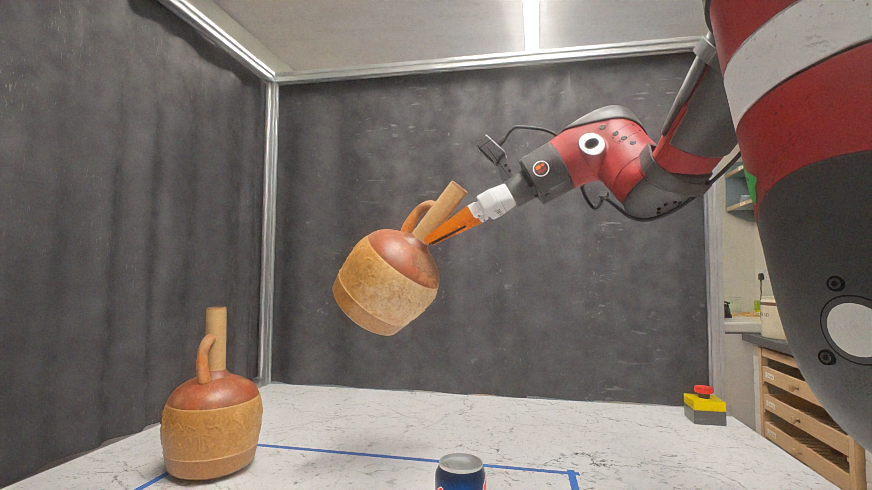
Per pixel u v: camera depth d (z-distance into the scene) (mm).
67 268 840
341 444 908
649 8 2378
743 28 222
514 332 1286
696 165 527
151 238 1012
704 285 1210
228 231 1268
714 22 251
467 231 1333
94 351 880
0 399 718
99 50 899
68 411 841
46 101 791
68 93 833
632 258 1247
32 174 767
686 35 2641
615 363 1242
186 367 1133
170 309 1068
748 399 2480
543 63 1304
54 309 812
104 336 899
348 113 1440
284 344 1432
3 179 727
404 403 1203
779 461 838
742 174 3300
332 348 1410
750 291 3378
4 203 727
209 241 1206
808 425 1901
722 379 1143
